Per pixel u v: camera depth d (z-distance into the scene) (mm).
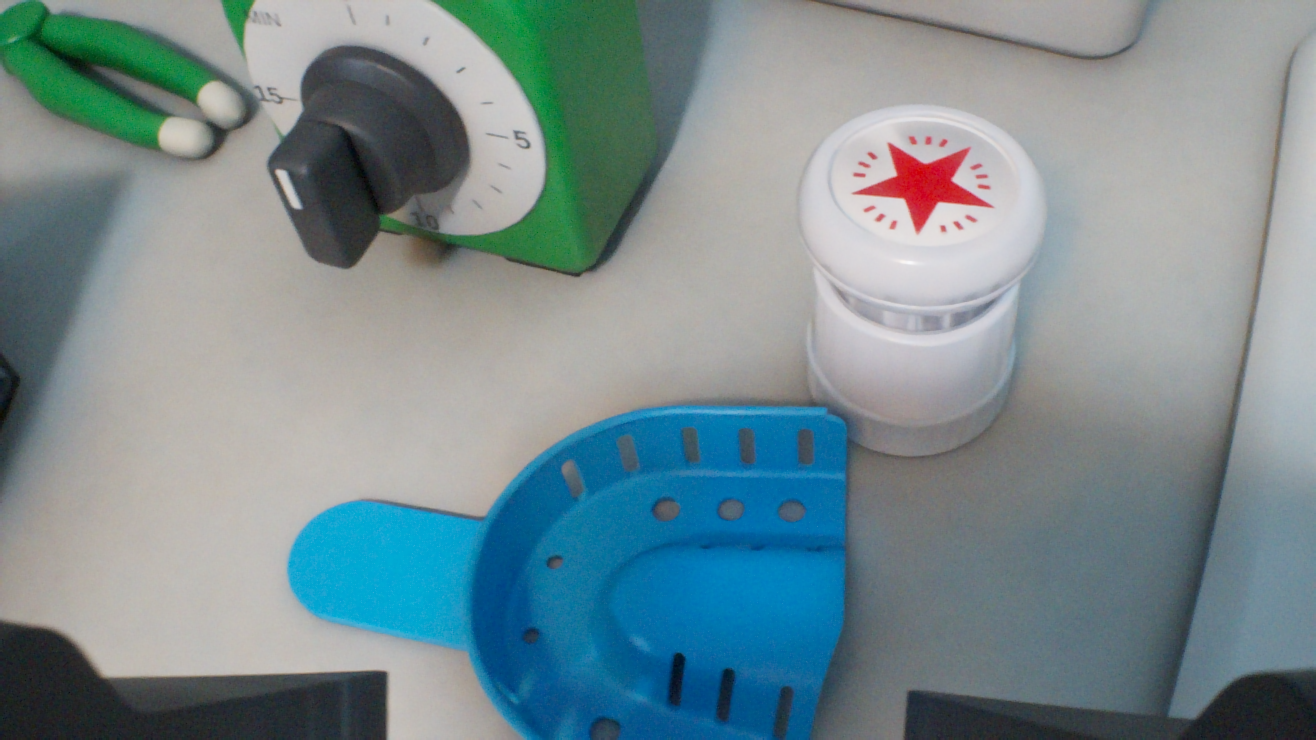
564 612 202
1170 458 208
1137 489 205
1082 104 266
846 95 275
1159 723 92
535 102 207
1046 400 219
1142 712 181
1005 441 214
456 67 205
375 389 238
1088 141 258
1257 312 218
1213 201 244
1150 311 228
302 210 205
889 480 212
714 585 190
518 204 230
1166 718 95
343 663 202
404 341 245
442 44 201
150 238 274
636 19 230
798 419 203
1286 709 61
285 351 247
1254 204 242
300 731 104
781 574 190
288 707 101
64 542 223
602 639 195
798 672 180
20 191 292
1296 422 198
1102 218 244
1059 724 94
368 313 250
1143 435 212
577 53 210
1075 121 263
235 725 90
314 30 211
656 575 192
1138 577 195
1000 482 210
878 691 189
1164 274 233
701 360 233
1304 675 62
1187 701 173
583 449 206
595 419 228
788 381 228
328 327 249
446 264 256
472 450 226
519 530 204
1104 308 230
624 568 198
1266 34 276
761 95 278
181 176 286
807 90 278
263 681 106
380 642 204
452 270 255
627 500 214
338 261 214
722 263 248
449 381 237
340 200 206
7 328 262
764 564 191
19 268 274
